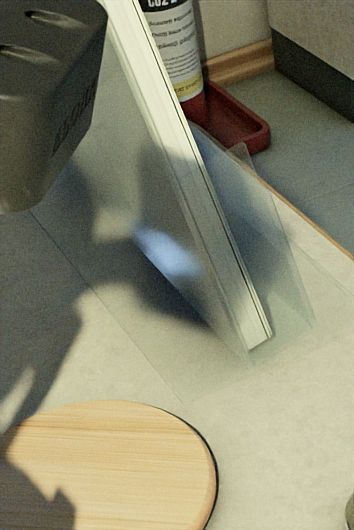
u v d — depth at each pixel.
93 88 0.248
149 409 0.500
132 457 0.478
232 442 0.493
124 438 0.488
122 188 0.578
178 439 0.483
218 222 0.486
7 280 0.607
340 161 2.102
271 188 0.646
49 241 0.631
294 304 0.561
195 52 2.103
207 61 2.355
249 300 0.512
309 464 0.477
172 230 0.524
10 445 0.494
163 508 0.454
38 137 0.221
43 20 0.241
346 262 0.582
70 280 0.600
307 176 2.077
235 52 2.372
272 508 0.461
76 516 0.457
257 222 0.620
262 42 2.390
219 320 0.540
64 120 0.230
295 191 2.044
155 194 0.515
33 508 0.463
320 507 0.458
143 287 0.587
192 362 0.537
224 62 2.370
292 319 0.552
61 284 0.598
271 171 2.106
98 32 0.237
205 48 2.347
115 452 0.482
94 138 0.574
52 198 0.666
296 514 0.457
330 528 0.449
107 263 0.608
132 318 0.569
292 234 0.607
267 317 0.556
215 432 0.499
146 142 0.475
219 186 0.653
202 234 0.485
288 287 0.572
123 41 0.431
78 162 0.655
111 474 0.472
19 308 0.587
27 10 0.238
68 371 0.543
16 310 0.586
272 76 2.393
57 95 0.219
